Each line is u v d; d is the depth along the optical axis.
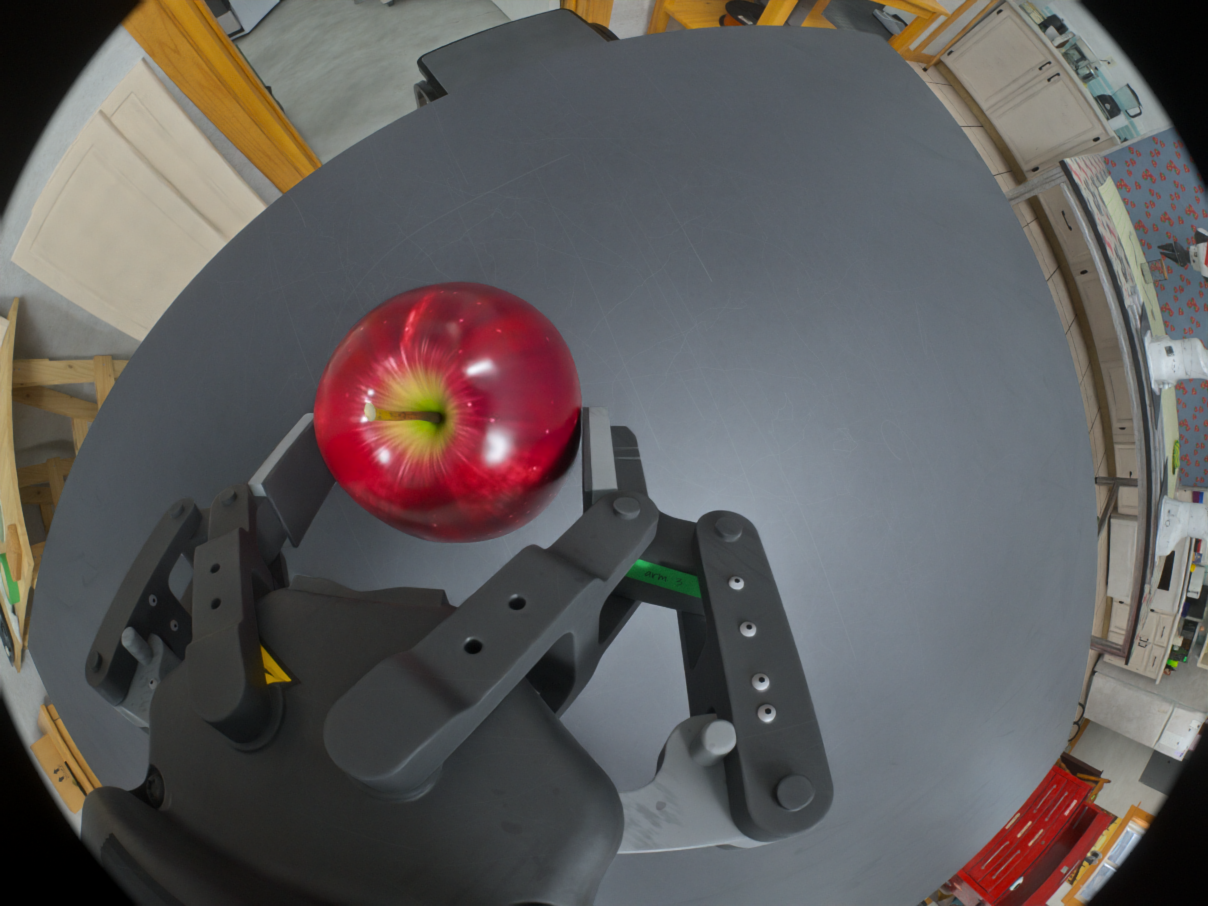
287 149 0.641
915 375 0.202
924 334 0.203
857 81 0.200
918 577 0.205
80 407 0.508
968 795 0.237
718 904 0.199
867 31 1.143
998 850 0.590
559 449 0.103
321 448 0.093
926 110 0.210
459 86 0.576
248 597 0.052
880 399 0.199
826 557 0.196
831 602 0.197
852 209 0.196
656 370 0.183
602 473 0.091
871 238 0.198
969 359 0.209
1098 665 1.521
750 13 0.652
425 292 0.093
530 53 0.590
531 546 0.066
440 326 0.085
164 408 0.150
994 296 0.215
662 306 0.183
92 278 0.335
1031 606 0.230
